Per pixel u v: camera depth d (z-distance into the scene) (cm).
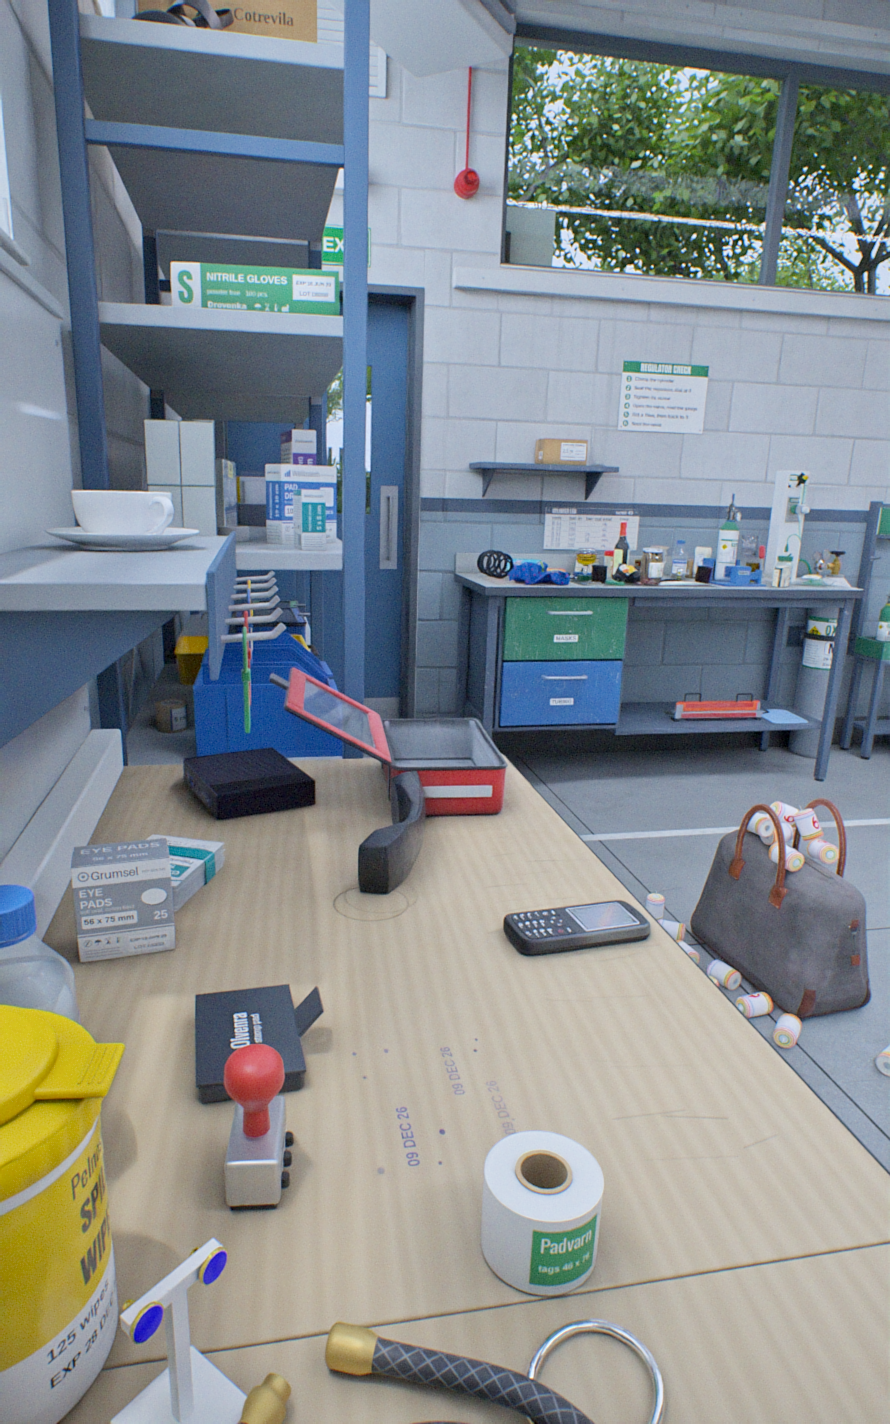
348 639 131.9
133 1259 44.1
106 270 159.8
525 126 1112.4
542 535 395.0
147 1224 46.3
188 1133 52.9
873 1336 41.1
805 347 395.0
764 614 427.6
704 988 70.4
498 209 354.2
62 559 73.0
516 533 392.4
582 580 366.3
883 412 411.1
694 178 934.3
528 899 85.3
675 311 379.3
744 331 387.7
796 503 385.2
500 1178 43.9
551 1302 42.4
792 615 430.7
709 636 424.9
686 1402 37.9
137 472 196.9
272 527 146.4
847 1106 181.4
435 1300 42.4
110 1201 47.7
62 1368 35.5
